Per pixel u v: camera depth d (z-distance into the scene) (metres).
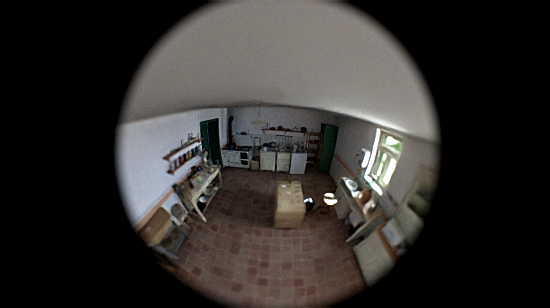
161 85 0.151
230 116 3.962
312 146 4.301
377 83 0.171
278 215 1.685
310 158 4.300
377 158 1.693
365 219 1.034
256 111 3.894
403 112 0.228
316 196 2.923
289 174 4.070
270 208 2.475
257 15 0.051
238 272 0.734
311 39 0.109
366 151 1.825
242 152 3.755
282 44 0.144
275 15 0.053
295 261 1.076
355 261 0.716
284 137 4.208
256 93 0.929
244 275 0.703
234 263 0.897
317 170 4.154
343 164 3.142
